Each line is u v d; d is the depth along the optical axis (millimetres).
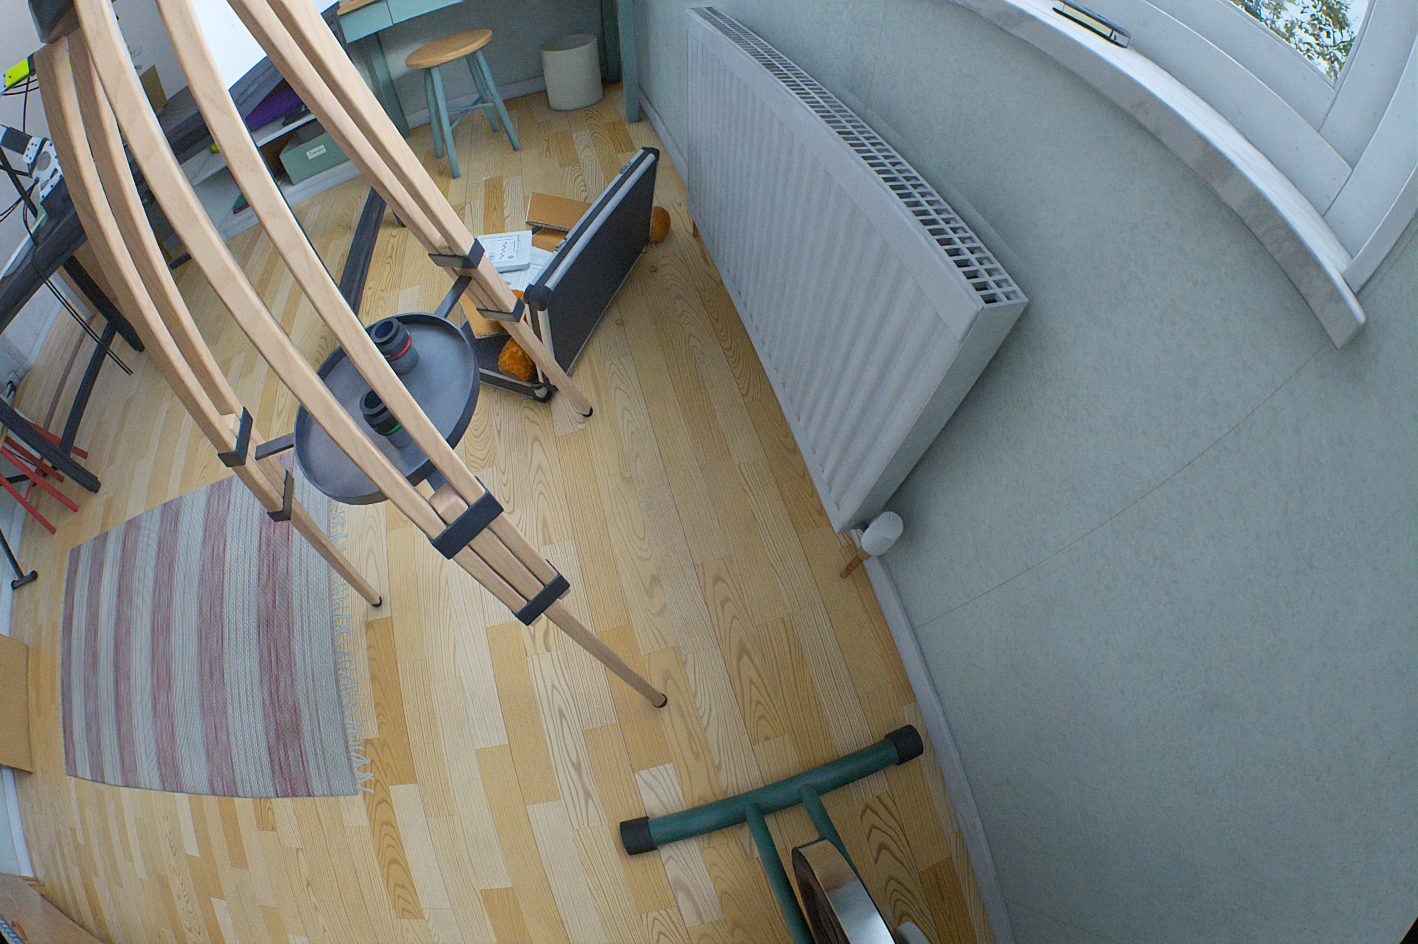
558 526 947
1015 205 375
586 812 704
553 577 445
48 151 271
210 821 569
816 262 622
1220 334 218
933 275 404
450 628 845
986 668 588
